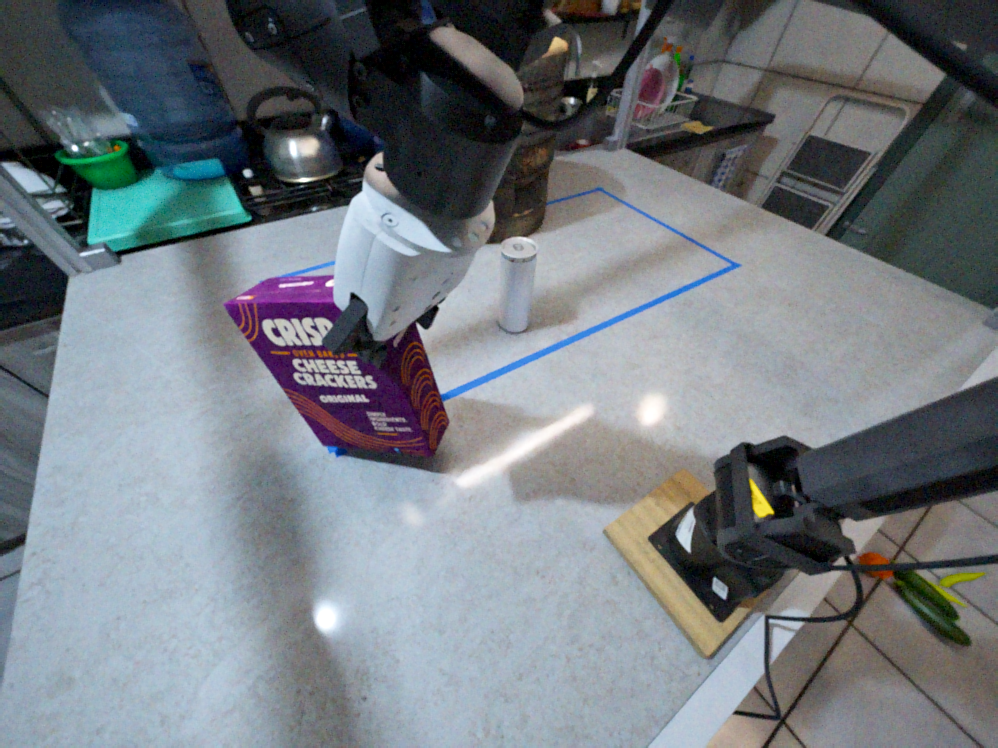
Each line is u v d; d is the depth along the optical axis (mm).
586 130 1849
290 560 405
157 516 431
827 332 689
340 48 134
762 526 275
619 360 623
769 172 2361
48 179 953
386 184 194
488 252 831
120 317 650
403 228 188
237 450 490
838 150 1998
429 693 337
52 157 1060
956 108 1664
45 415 971
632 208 1000
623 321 690
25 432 971
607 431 529
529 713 331
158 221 928
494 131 148
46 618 364
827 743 956
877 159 1899
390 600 384
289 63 145
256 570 398
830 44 1911
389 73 140
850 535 447
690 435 530
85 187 1131
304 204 1094
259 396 549
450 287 284
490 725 325
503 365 606
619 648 364
